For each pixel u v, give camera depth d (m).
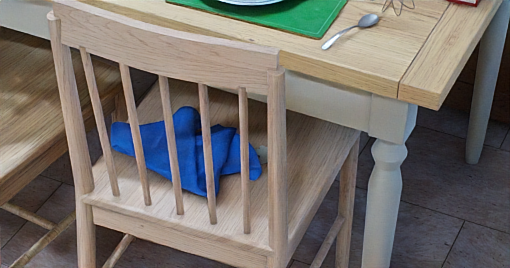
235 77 1.846
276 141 1.907
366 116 2.096
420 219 2.842
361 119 2.105
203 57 1.841
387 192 2.152
